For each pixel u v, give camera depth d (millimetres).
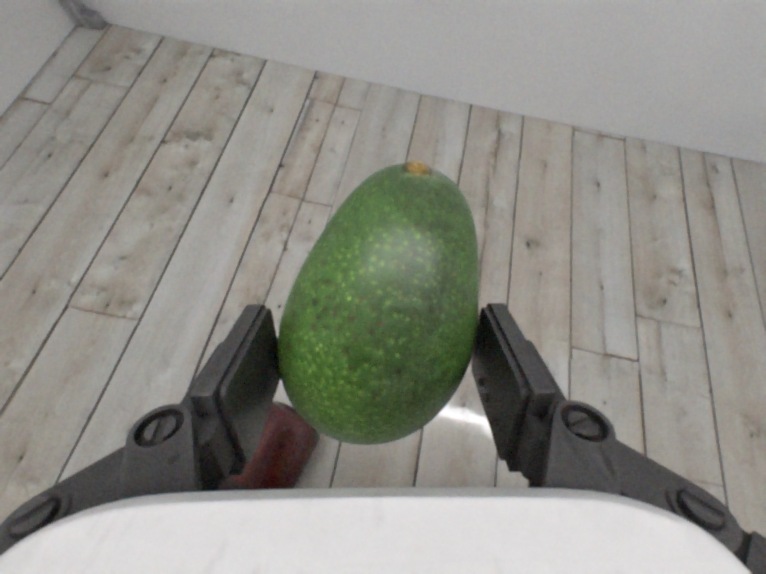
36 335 365
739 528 61
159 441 71
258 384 100
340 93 517
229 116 486
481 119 519
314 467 339
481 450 355
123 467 65
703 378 400
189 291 393
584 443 69
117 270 396
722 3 362
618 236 461
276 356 117
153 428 73
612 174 499
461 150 495
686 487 67
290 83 517
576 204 475
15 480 319
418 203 91
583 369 393
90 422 340
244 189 446
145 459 66
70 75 491
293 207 442
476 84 497
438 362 93
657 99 466
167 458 67
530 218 462
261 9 462
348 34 468
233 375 84
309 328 93
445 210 93
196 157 458
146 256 404
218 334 378
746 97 442
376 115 507
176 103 488
